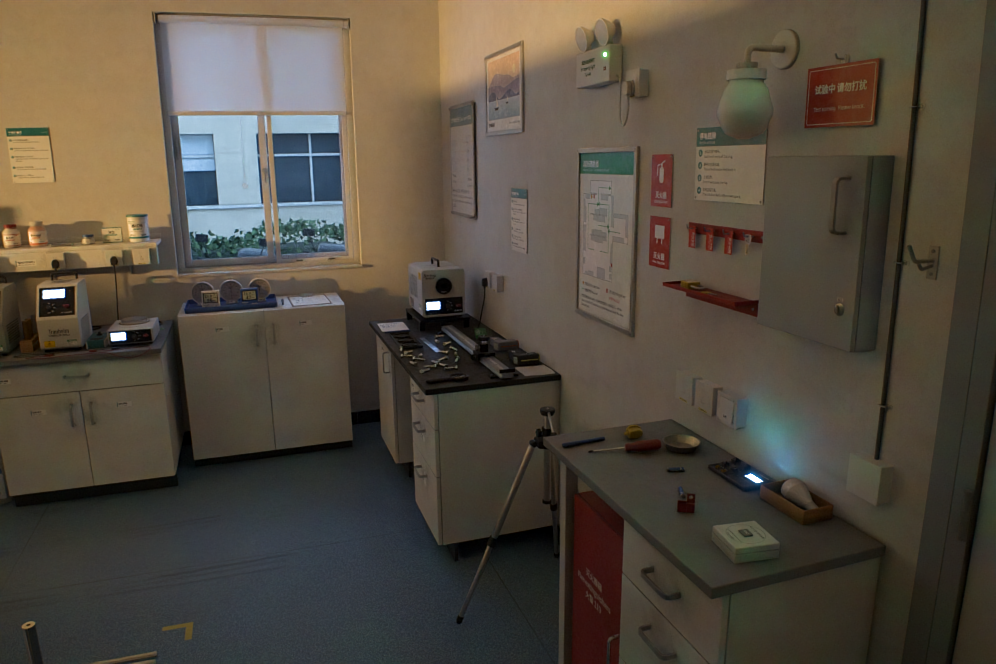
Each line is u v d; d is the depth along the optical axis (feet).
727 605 4.617
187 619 9.042
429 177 15.304
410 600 9.438
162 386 12.233
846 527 5.198
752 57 5.886
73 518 11.679
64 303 11.804
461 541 10.320
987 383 4.139
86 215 13.367
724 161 6.348
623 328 8.324
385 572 10.098
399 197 15.190
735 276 6.361
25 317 13.386
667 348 7.528
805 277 5.227
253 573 10.087
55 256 12.485
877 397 4.974
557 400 10.338
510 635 8.705
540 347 10.912
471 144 13.120
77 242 13.364
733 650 4.717
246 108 13.979
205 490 12.701
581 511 6.879
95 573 10.073
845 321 4.899
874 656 5.162
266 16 13.777
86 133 13.083
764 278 5.655
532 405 10.226
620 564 6.186
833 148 5.158
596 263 8.867
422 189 15.310
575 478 7.043
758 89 5.309
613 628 6.419
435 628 8.855
